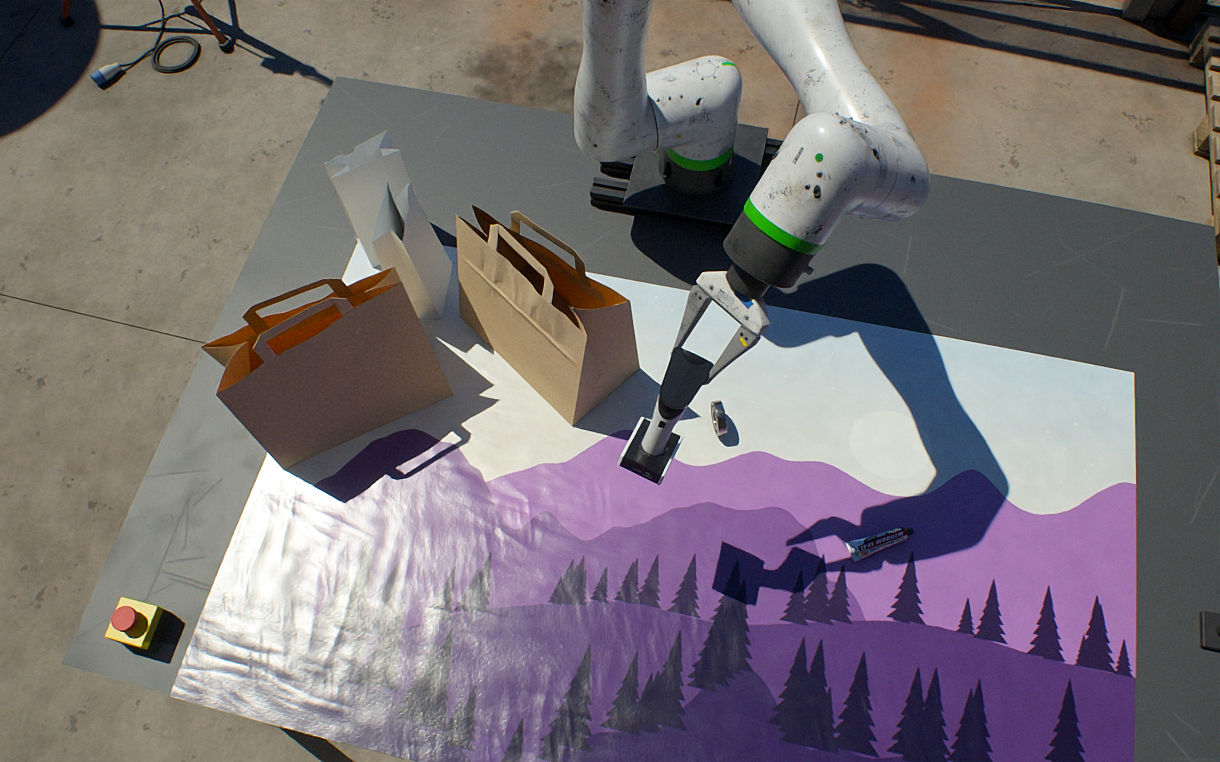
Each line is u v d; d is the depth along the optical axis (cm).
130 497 248.9
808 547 150.2
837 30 112.1
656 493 154.4
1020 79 312.8
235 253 283.7
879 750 136.6
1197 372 163.8
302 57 319.8
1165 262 174.2
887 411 160.8
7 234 288.3
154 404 261.2
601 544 150.6
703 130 159.6
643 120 153.7
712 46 320.1
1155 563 148.6
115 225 289.1
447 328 168.8
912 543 150.4
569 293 161.3
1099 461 156.4
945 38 321.3
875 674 141.4
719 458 157.1
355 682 141.4
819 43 111.3
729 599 146.6
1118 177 294.3
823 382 163.4
